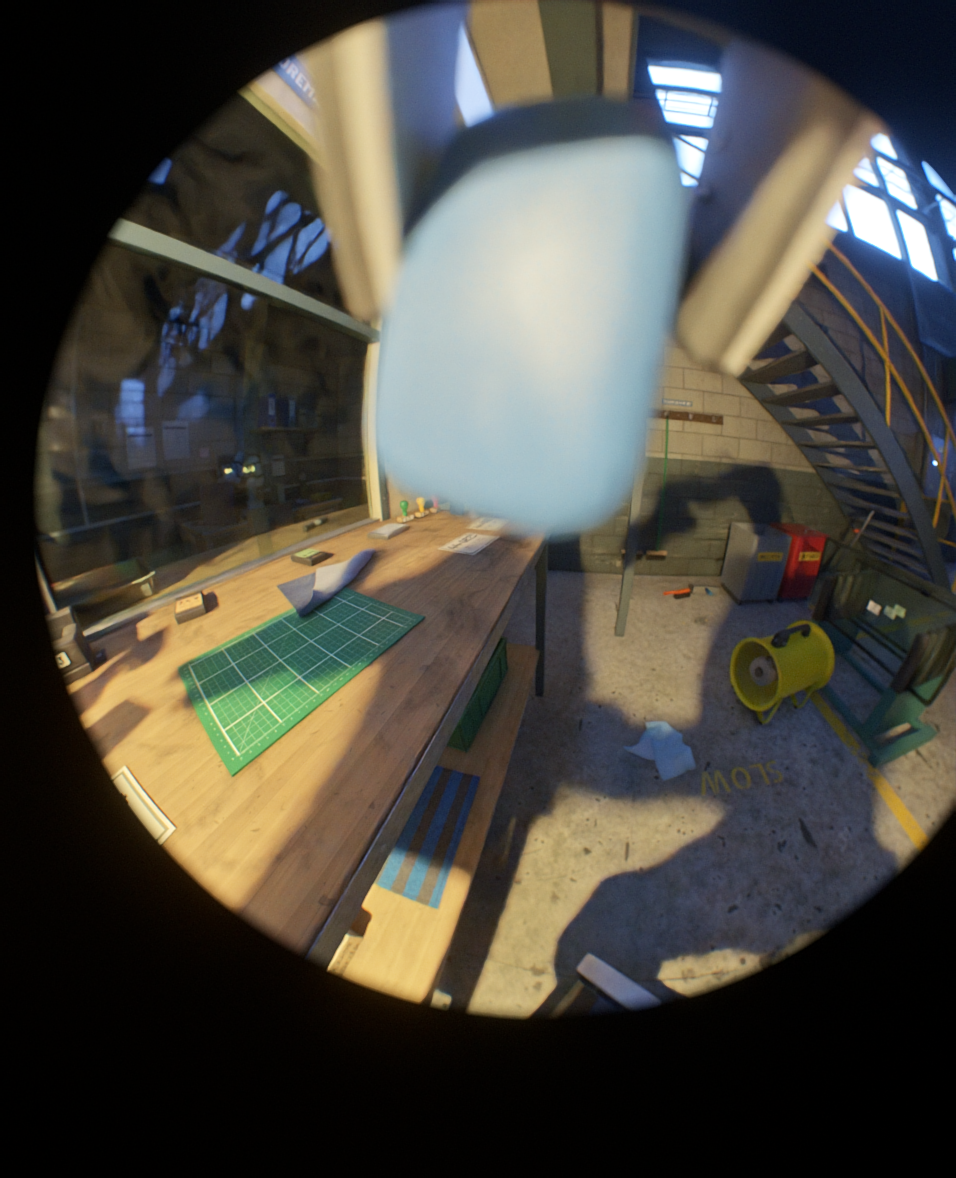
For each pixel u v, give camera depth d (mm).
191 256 154
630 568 1542
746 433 2134
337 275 1116
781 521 2213
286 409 1889
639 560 2538
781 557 1710
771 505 2207
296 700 171
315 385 2376
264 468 1890
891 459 1062
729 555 2111
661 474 2354
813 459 1998
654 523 2448
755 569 1768
